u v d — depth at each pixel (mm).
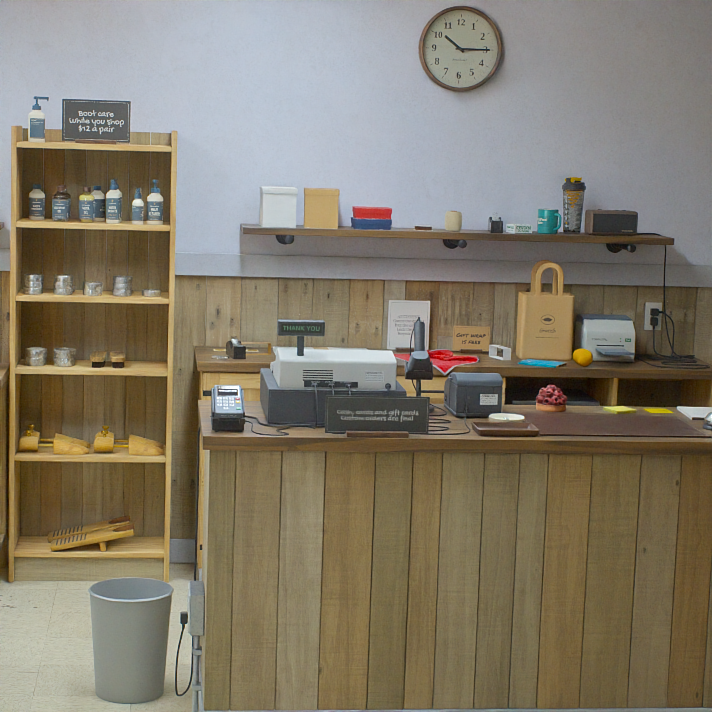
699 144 6962
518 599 5008
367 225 6656
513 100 6851
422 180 6855
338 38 6739
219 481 4858
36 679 5474
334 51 6745
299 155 6786
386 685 4996
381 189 6842
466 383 5225
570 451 4930
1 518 6770
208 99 6716
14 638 5893
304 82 6748
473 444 4895
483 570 4983
